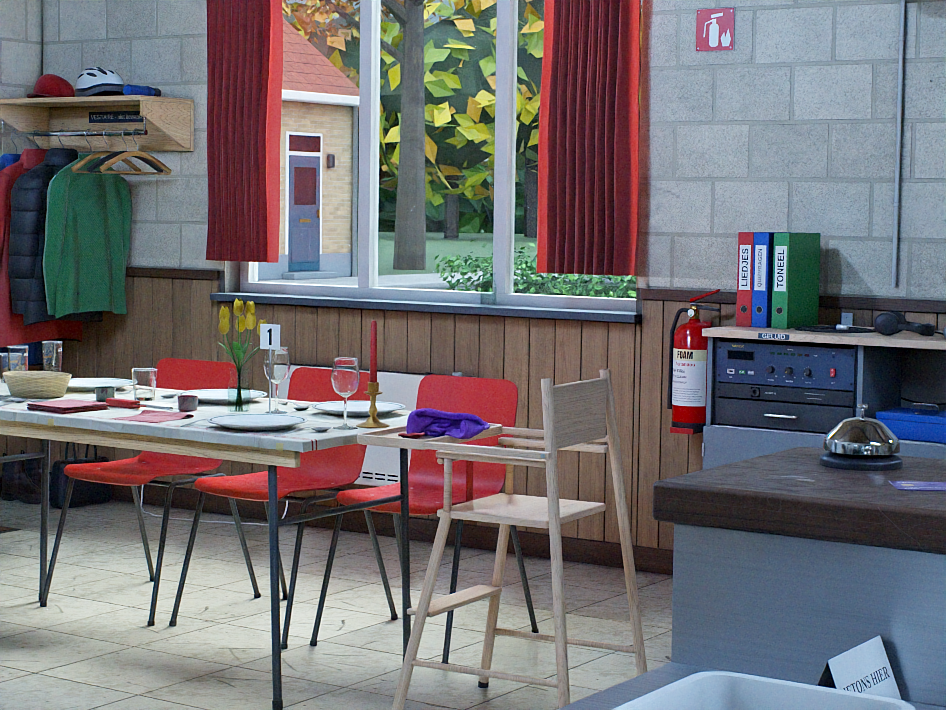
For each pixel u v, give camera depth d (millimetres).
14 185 7921
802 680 1776
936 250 6291
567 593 6553
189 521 7914
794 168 6558
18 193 7895
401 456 5437
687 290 6794
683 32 6764
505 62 7306
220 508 8103
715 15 6684
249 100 7755
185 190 8129
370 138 7688
